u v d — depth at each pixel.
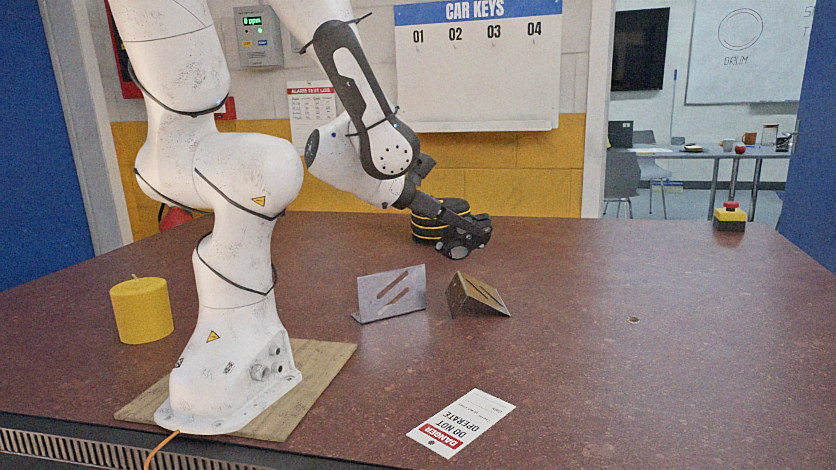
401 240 1.642
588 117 1.932
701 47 5.900
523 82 1.956
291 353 0.874
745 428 0.730
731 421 0.745
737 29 5.765
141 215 2.643
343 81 0.785
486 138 2.062
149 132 0.738
